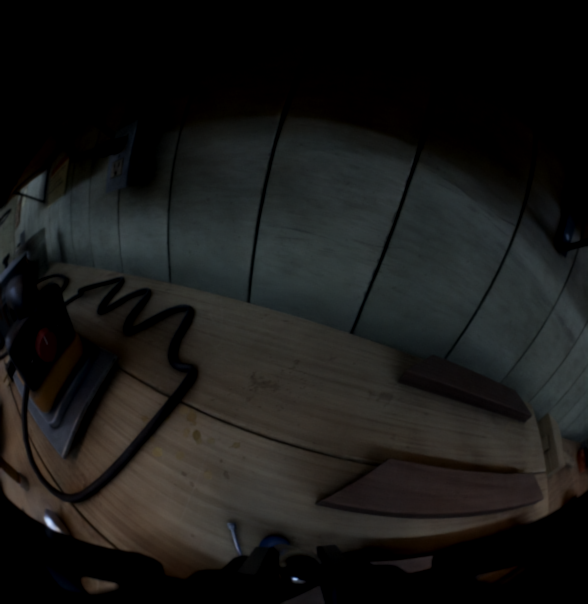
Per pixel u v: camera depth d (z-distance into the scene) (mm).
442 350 280
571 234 84
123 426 127
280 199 201
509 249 162
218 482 126
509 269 177
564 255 112
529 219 122
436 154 126
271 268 259
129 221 227
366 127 126
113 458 107
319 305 281
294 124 135
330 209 200
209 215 221
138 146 115
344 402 193
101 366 134
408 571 82
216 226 230
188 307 222
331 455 160
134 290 235
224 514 112
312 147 154
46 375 74
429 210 173
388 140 132
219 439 148
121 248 263
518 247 154
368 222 201
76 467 83
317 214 207
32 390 55
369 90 87
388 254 219
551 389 256
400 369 236
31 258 136
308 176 179
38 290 179
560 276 138
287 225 220
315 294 272
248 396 177
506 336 233
